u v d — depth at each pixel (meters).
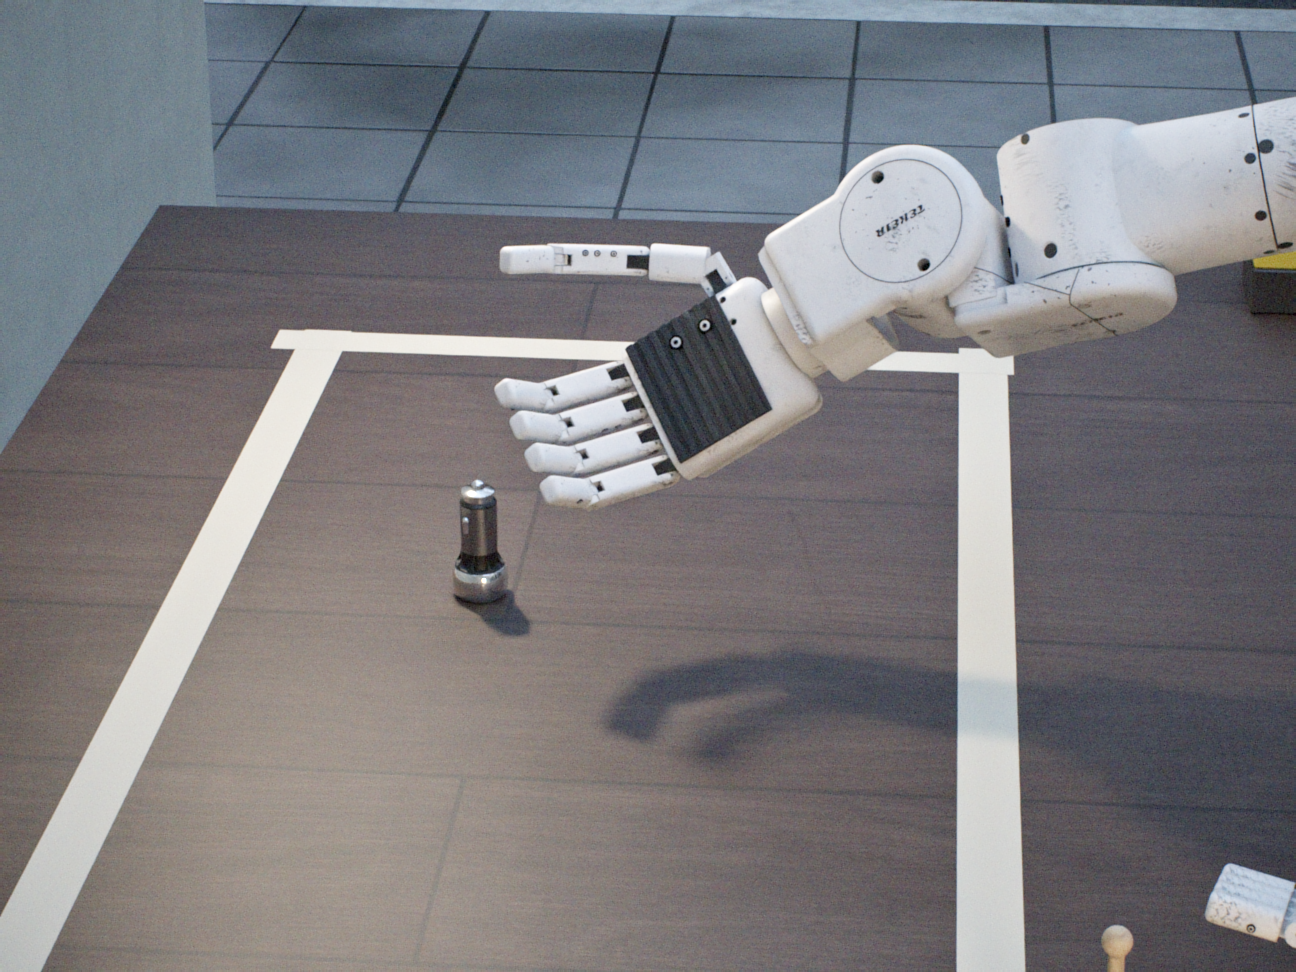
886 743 1.618
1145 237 1.605
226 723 1.636
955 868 1.512
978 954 1.446
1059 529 1.840
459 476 1.905
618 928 1.465
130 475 1.906
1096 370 2.049
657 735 1.625
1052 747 1.614
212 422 1.976
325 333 2.104
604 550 1.816
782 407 1.676
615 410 1.708
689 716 1.643
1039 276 1.613
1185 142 1.605
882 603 1.757
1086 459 1.927
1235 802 1.566
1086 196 1.608
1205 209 1.596
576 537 1.831
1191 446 1.944
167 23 3.658
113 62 3.422
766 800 1.568
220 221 2.293
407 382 2.032
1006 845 1.530
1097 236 1.603
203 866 1.513
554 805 1.563
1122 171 1.612
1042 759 1.604
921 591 1.770
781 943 1.454
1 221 3.029
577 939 1.457
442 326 2.116
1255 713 1.646
